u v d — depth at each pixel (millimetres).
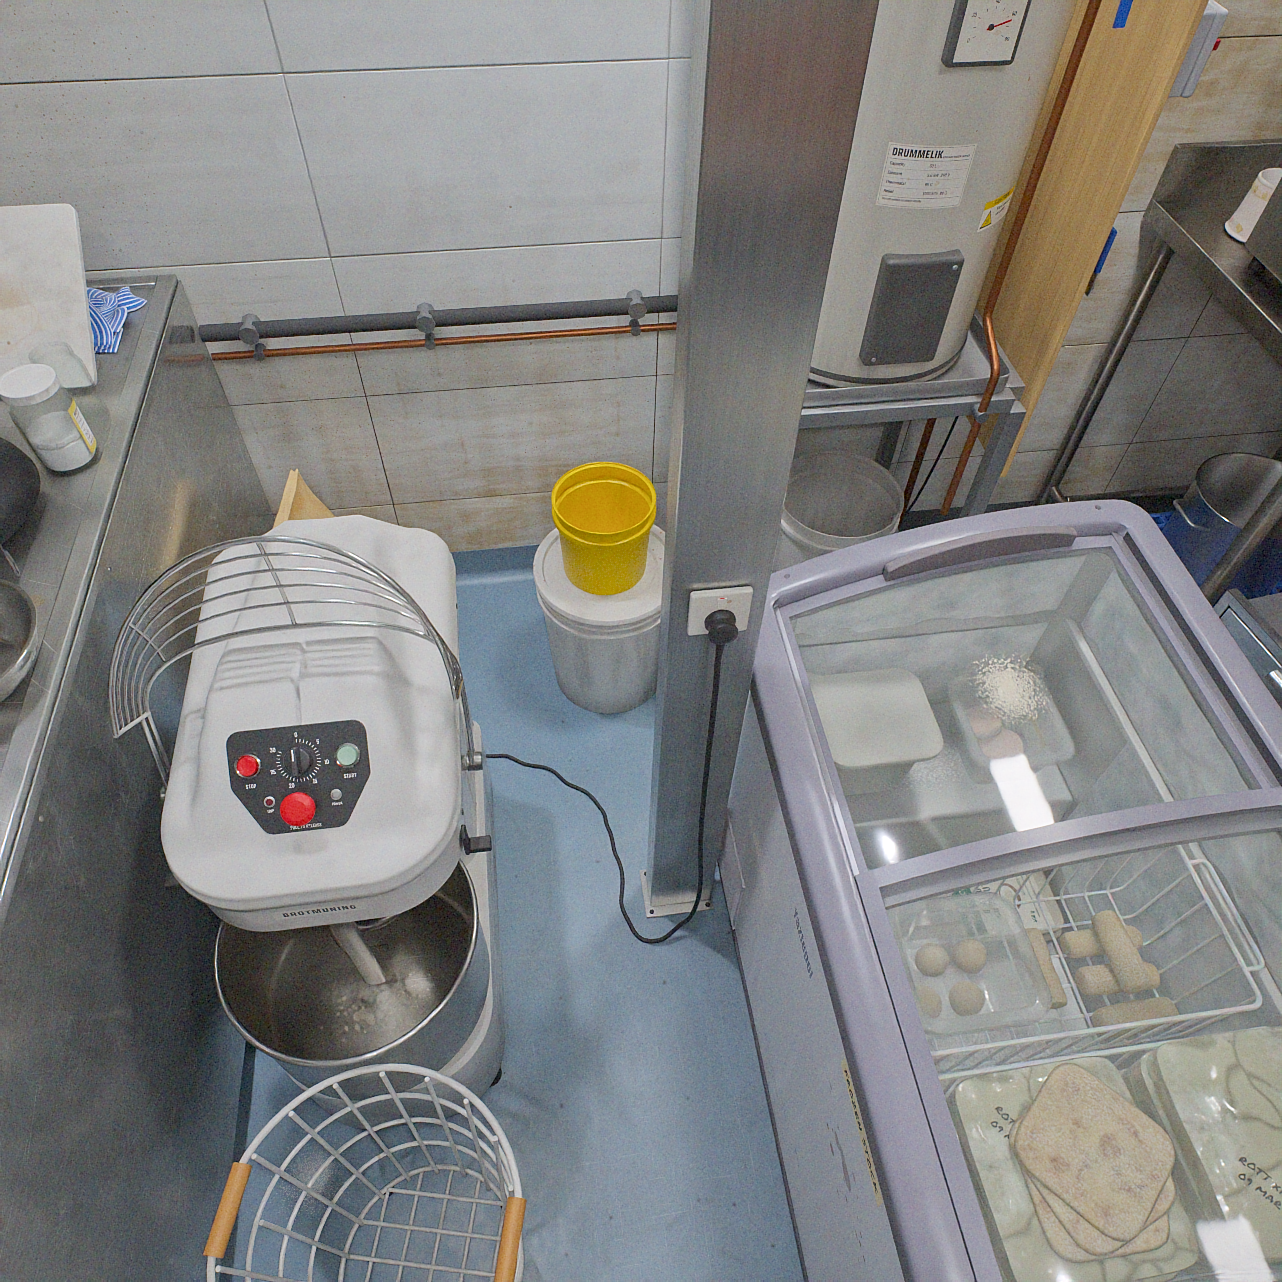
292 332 1733
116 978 1182
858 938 1071
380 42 1429
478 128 1545
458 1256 1489
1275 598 1667
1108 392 2187
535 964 1777
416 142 1549
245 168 1544
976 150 1262
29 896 1010
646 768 2045
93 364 1456
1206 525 1927
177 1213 1287
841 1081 1101
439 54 1453
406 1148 1582
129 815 1263
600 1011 1725
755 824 1443
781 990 1377
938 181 1285
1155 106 1221
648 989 1751
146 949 1273
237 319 1747
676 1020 1718
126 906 1228
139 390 1452
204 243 1630
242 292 1707
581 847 1927
